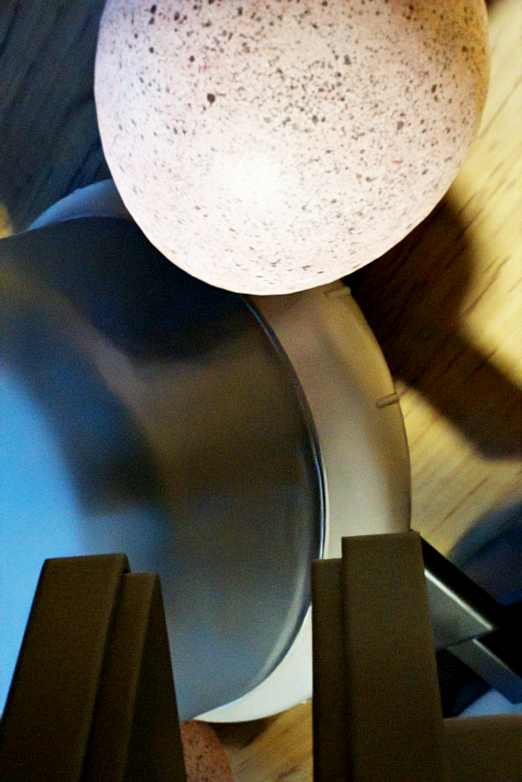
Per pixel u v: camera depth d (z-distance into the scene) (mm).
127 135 262
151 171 262
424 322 351
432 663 100
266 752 510
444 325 349
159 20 250
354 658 101
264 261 268
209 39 245
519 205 319
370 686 98
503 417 363
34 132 354
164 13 250
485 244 329
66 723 98
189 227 266
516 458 371
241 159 250
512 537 384
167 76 250
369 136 249
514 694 360
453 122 258
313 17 242
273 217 257
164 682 116
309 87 244
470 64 257
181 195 261
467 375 358
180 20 248
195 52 247
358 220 260
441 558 341
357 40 243
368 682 99
